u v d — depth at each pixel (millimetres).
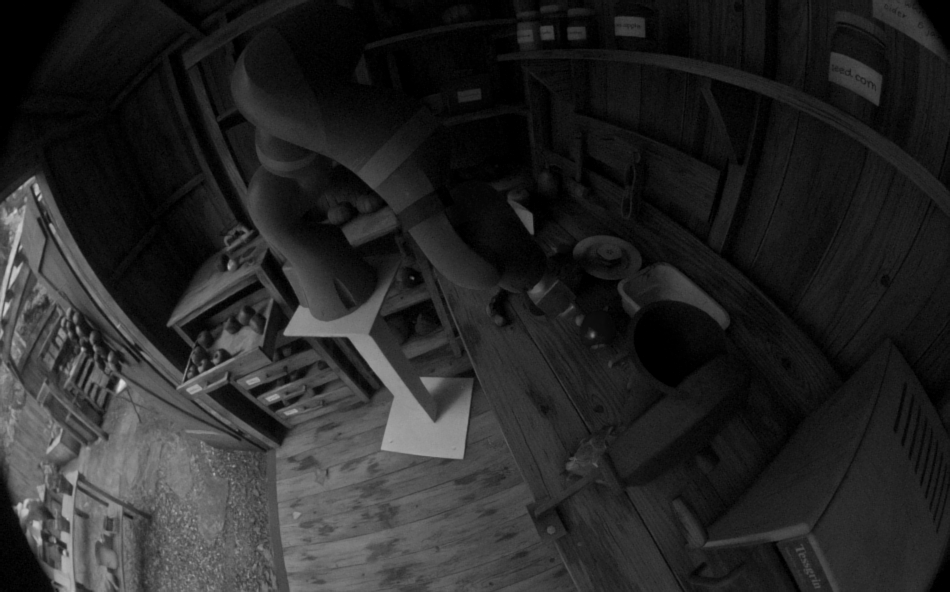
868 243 210
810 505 120
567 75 708
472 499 1159
